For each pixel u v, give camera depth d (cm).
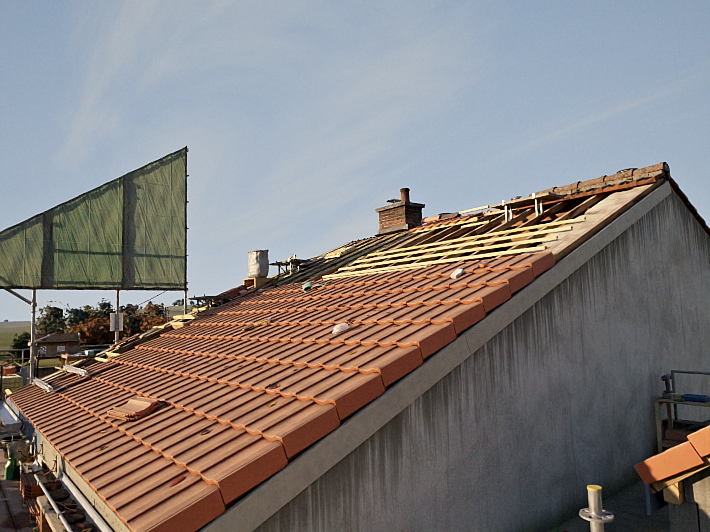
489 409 370.1
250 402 333.7
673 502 290.8
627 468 499.0
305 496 266.1
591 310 481.6
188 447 288.5
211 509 232.7
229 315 686.5
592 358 474.4
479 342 366.2
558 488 418.2
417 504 316.2
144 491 255.2
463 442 348.8
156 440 315.1
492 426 370.5
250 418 305.3
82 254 808.6
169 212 902.3
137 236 864.1
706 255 707.8
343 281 642.2
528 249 500.8
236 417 307.9
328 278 736.8
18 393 645.6
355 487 287.1
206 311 788.0
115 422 387.0
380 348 354.8
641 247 568.9
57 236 789.1
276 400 323.7
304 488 263.5
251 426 290.3
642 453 523.2
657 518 420.9
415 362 324.6
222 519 234.5
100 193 833.4
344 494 281.9
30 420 488.4
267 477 251.9
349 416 293.4
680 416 596.0
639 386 533.0
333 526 275.4
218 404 345.0
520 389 396.9
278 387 334.2
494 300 383.8
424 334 341.1
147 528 216.5
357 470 289.1
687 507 292.1
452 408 344.8
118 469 297.5
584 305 473.9
